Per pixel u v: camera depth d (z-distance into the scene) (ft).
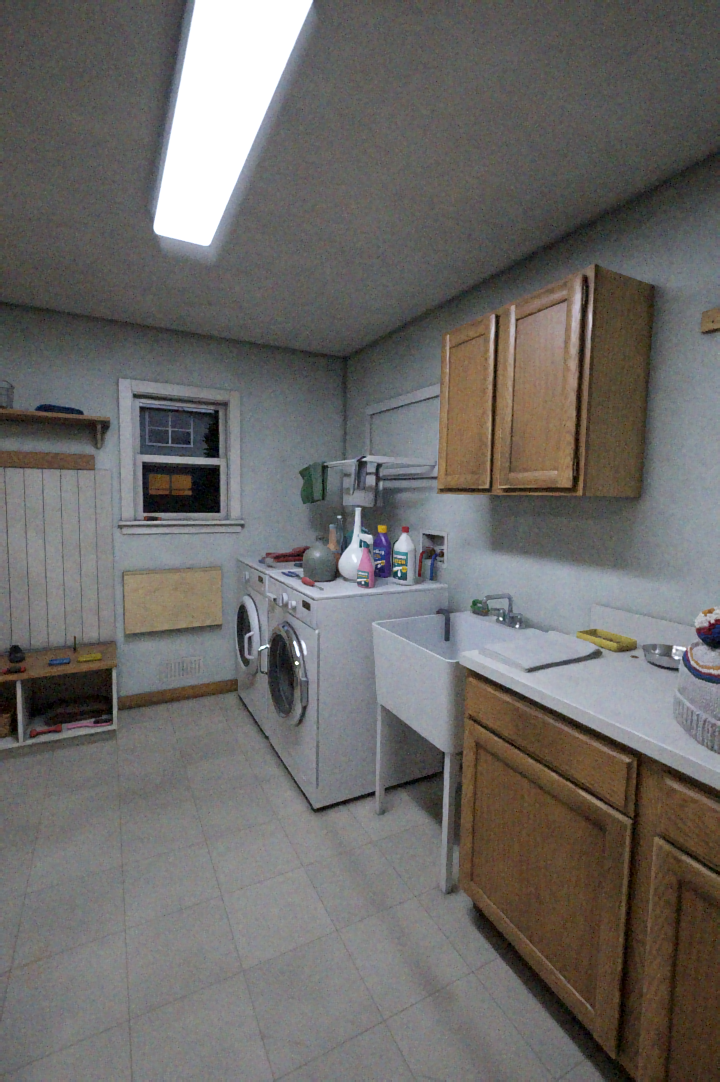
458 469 6.722
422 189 5.408
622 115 4.318
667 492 5.253
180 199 5.283
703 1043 3.128
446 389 6.877
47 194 5.620
